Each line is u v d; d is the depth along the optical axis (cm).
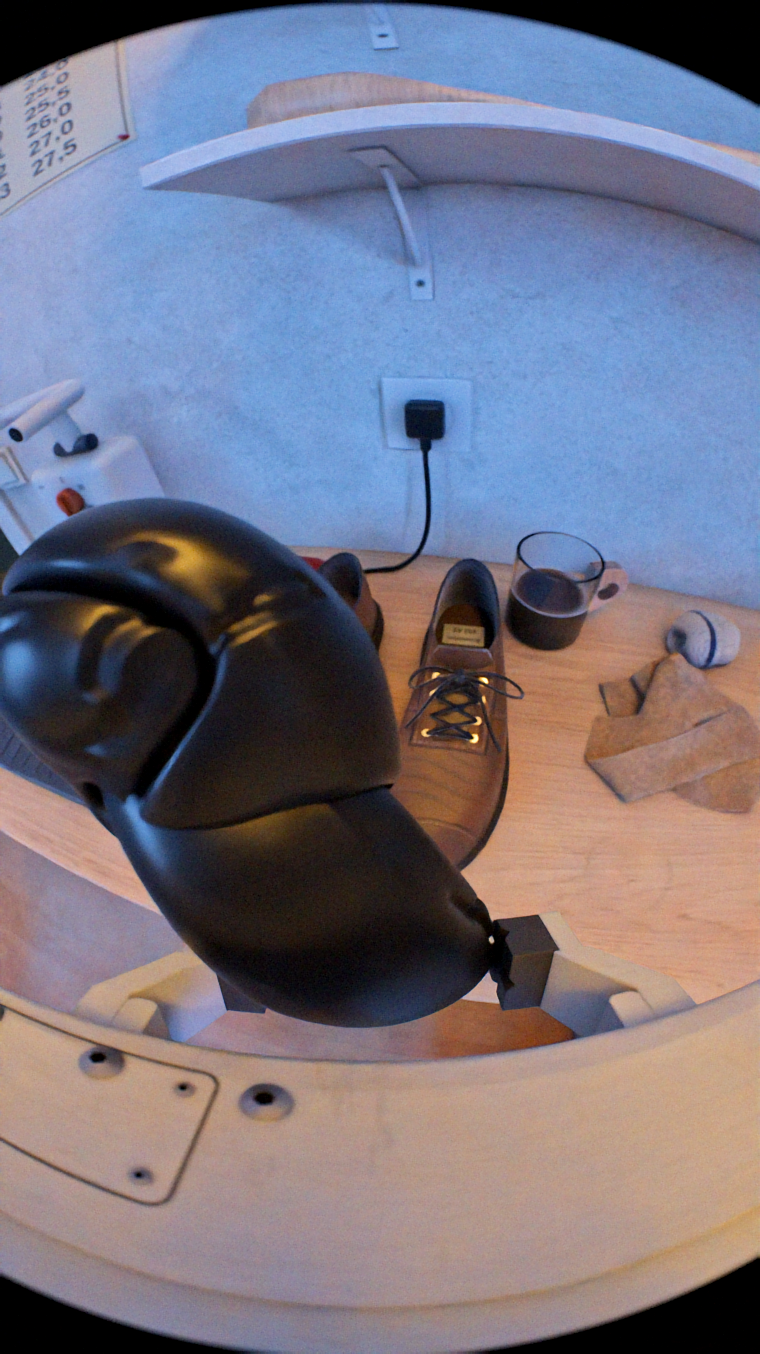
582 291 22.7
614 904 26.7
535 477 40.4
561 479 39.6
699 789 30.4
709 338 21.5
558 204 16.0
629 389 29.1
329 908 5.4
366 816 5.9
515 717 37.6
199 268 26.4
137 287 28.1
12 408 31.8
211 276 27.3
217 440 45.0
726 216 8.5
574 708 37.5
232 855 5.2
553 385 31.4
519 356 30.0
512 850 30.6
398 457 42.7
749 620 41.8
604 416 32.3
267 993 5.5
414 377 34.0
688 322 21.2
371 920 5.6
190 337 33.6
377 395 37.0
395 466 43.8
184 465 48.9
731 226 9.8
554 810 32.0
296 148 9.0
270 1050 80.2
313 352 34.0
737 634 35.6
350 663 5.5
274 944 5.3
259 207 20.4
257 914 5.2
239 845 5.3
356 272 26.0
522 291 24.5
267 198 18.2
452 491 44.7
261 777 5.1
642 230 15.4
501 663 31.5
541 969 7.0
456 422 36.9
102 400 41.3
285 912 5.3
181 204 19.5
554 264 21.3
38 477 39.2
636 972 5.7
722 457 30.5
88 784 5.9
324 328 31.6
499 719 30.4
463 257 23.0
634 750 31.4
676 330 22.4
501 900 28.3
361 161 11.4
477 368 32.2
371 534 52.7
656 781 30.7
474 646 39.6
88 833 34.0
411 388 34.9
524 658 41.5
